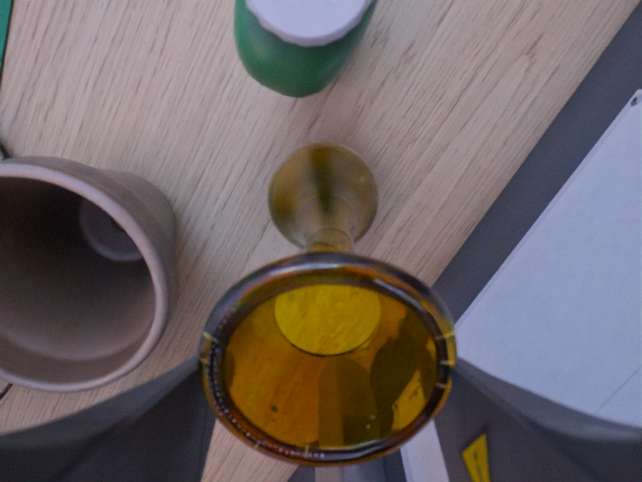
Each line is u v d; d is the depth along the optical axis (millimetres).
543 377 176
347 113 266
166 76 256
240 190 283
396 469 244
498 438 88
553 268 201
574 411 80
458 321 251
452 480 118
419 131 270
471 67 257
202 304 314
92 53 251
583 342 167
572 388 162
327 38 109
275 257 301
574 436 64
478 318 234
